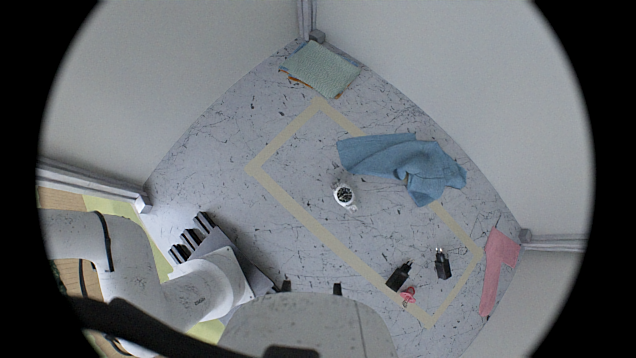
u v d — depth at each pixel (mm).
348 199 409
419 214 448
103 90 204
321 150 477
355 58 538
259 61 524
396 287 377
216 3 272
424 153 462
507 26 167
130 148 344
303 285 413
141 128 343
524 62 184
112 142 286
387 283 400
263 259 424
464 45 264
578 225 221
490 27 193
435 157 462
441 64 345
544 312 222
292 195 454
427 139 489
